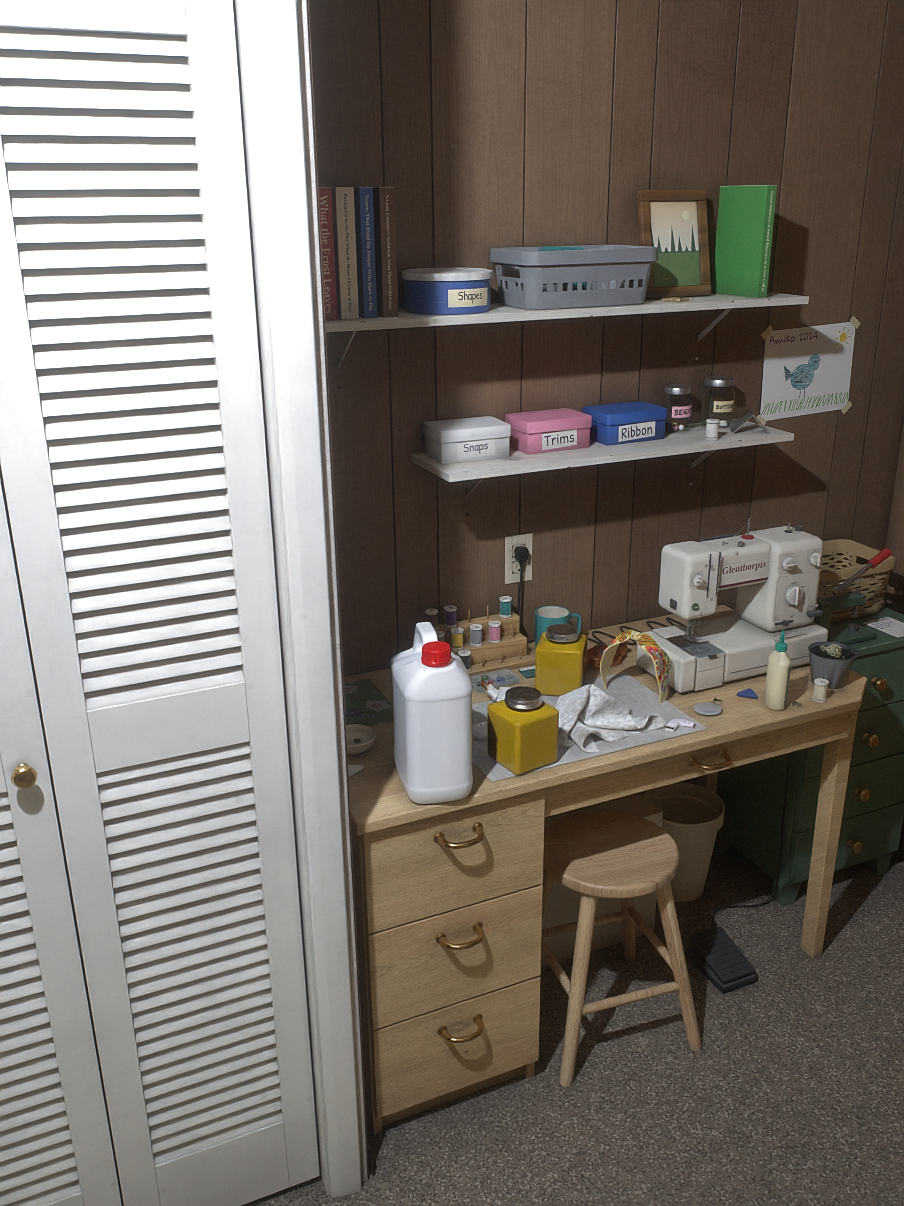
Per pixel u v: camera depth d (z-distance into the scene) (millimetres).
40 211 1278
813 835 2680
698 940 2536
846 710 2208
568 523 2467
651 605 2650
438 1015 2030
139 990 1694
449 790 1829
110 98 1273
